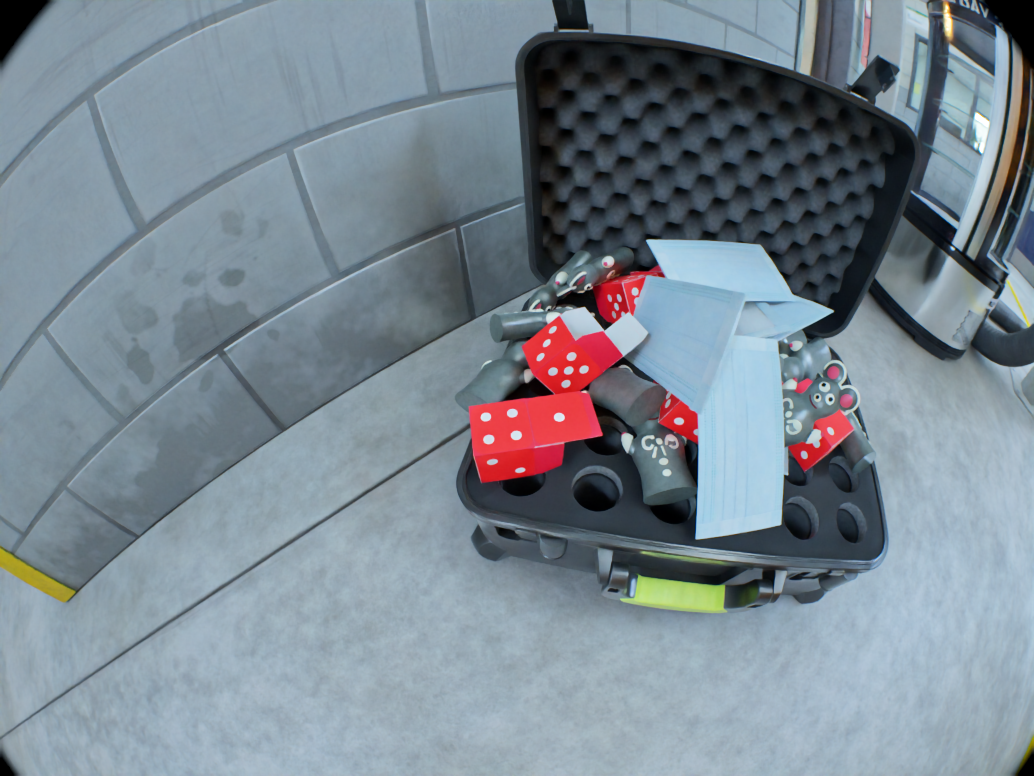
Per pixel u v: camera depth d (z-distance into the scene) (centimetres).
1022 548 22.8
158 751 21.7
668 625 37.0
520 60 27.6
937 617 26.4
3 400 16.1
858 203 30.2
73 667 24.5
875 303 71.2
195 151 24.9
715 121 30.8
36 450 23.3
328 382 58.5
